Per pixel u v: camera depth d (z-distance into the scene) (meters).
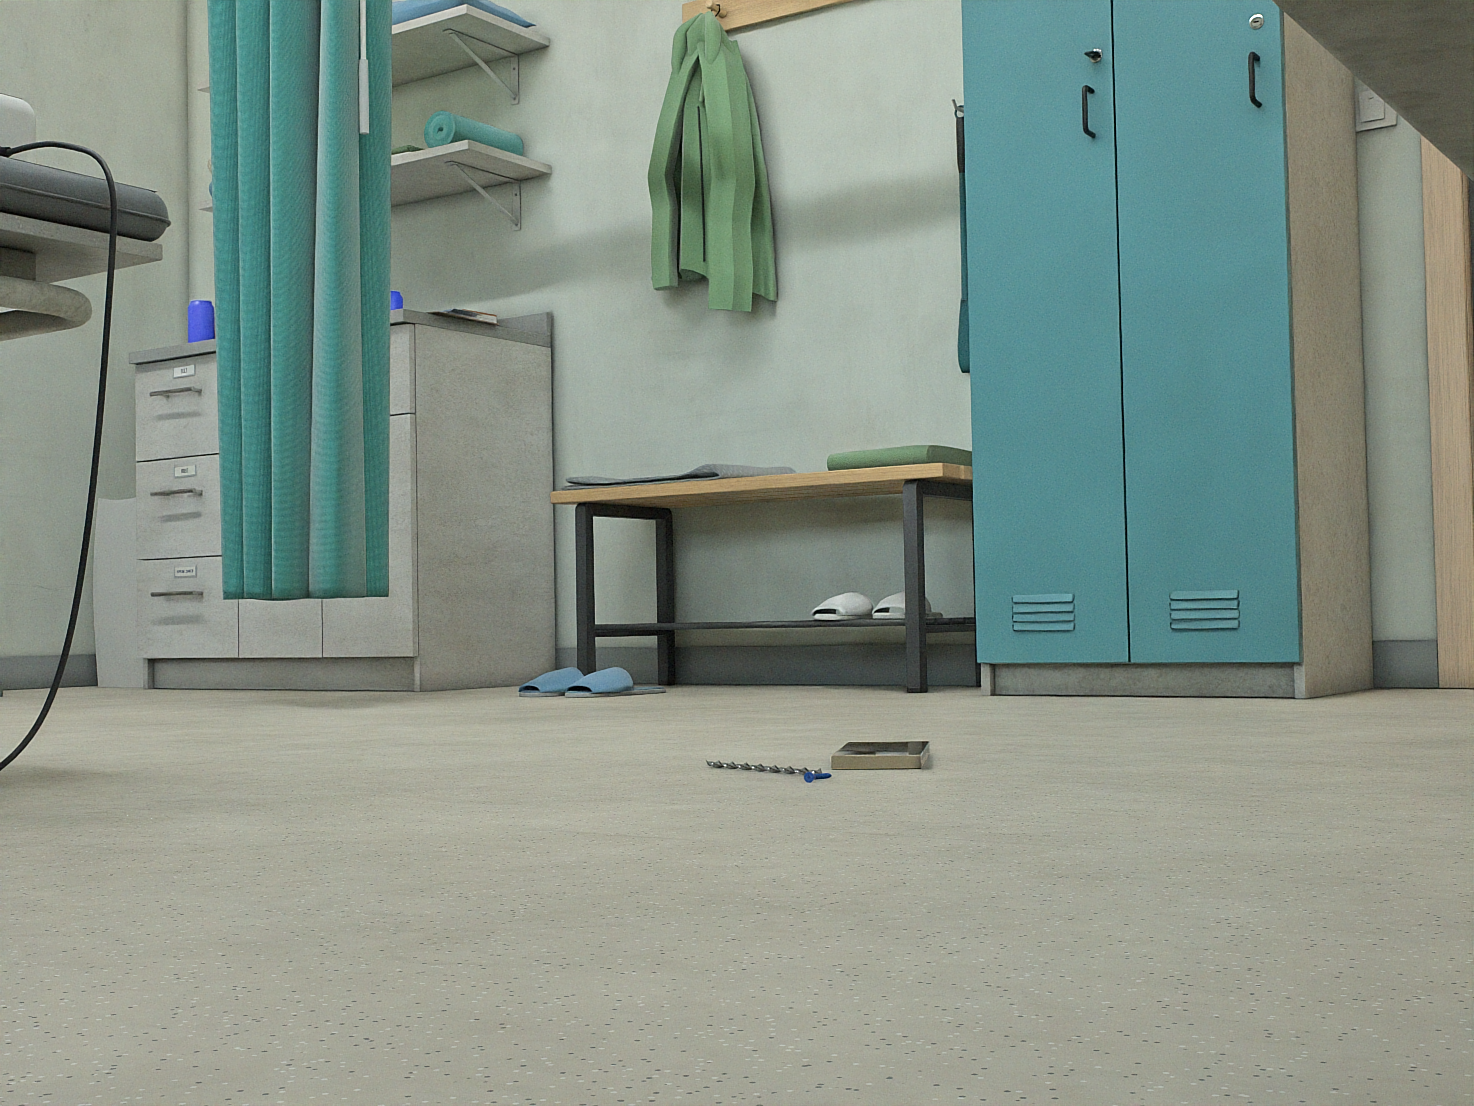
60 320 1.879
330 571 3.280
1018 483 3.220
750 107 4.075
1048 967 0.735
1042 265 3.202
